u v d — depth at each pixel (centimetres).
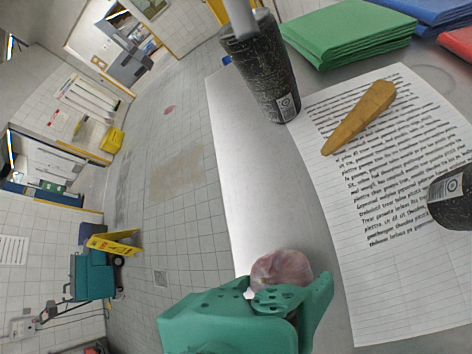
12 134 457.9
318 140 15.7
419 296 6.2
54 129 197.3
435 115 8.7
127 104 390.3
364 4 12.6
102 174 324.9
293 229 14.4
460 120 7.0
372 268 9.3
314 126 16.4
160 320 5.2
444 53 8.2
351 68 15.5
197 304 5.6
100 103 305.1
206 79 32.4
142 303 133.9
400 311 6.6
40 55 168.0
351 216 11.8
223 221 118.8
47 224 155.8
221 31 10.6
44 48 174.0
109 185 272.4
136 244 167.4
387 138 11.5
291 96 14.6
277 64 11.0
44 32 149.9
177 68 294.2
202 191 138.9
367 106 11.3
